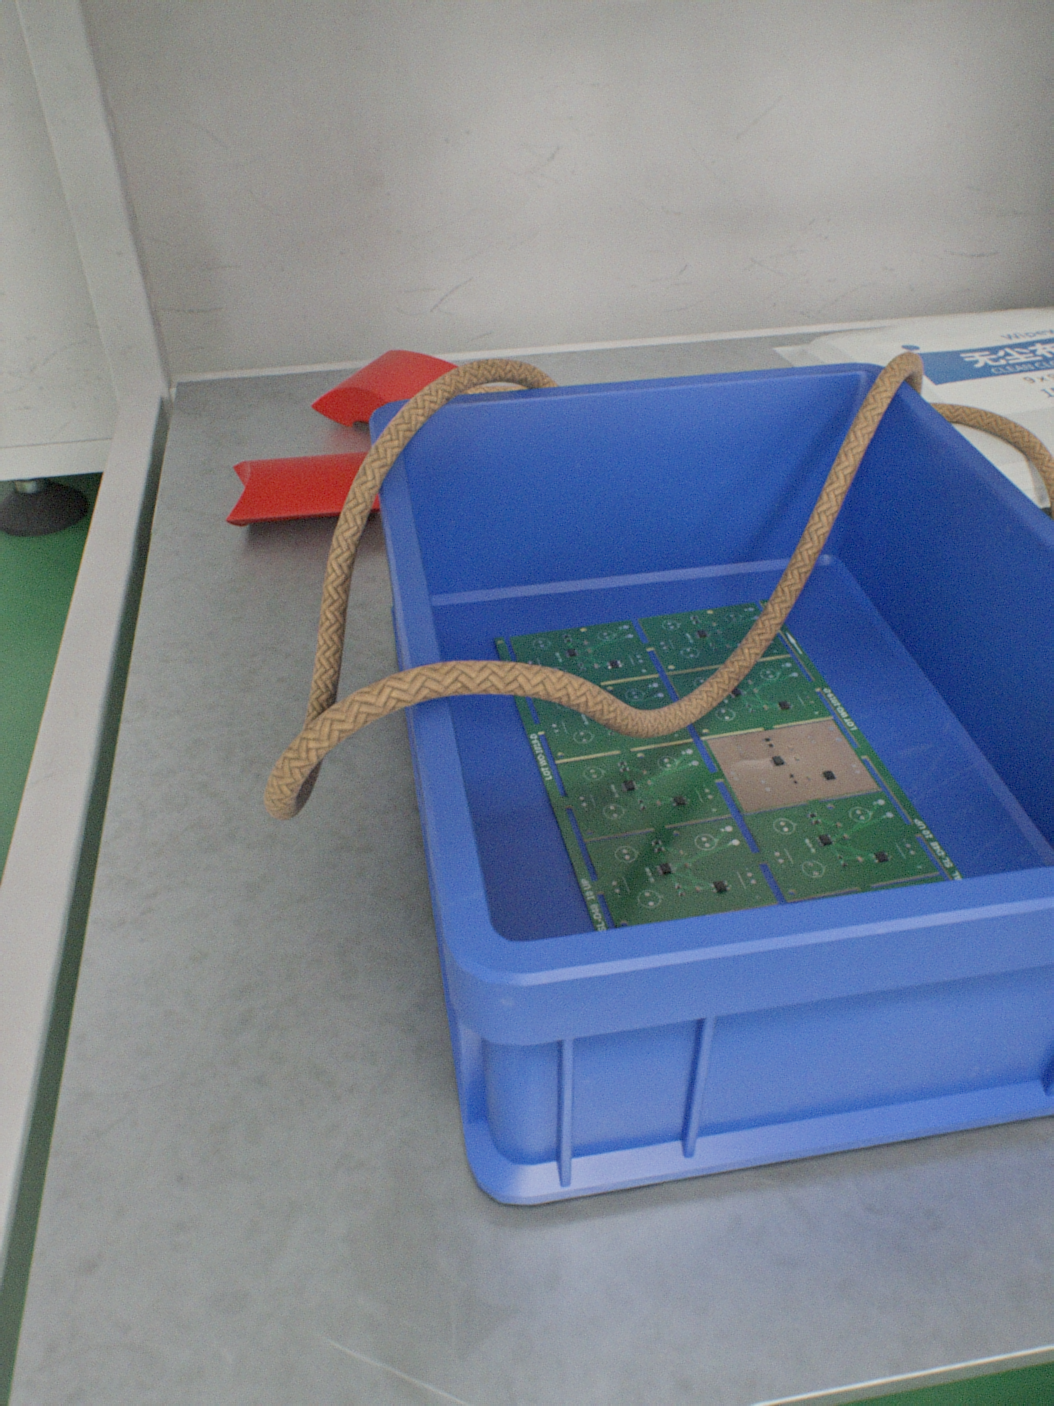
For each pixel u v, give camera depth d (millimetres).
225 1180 371
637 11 861
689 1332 333
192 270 925
